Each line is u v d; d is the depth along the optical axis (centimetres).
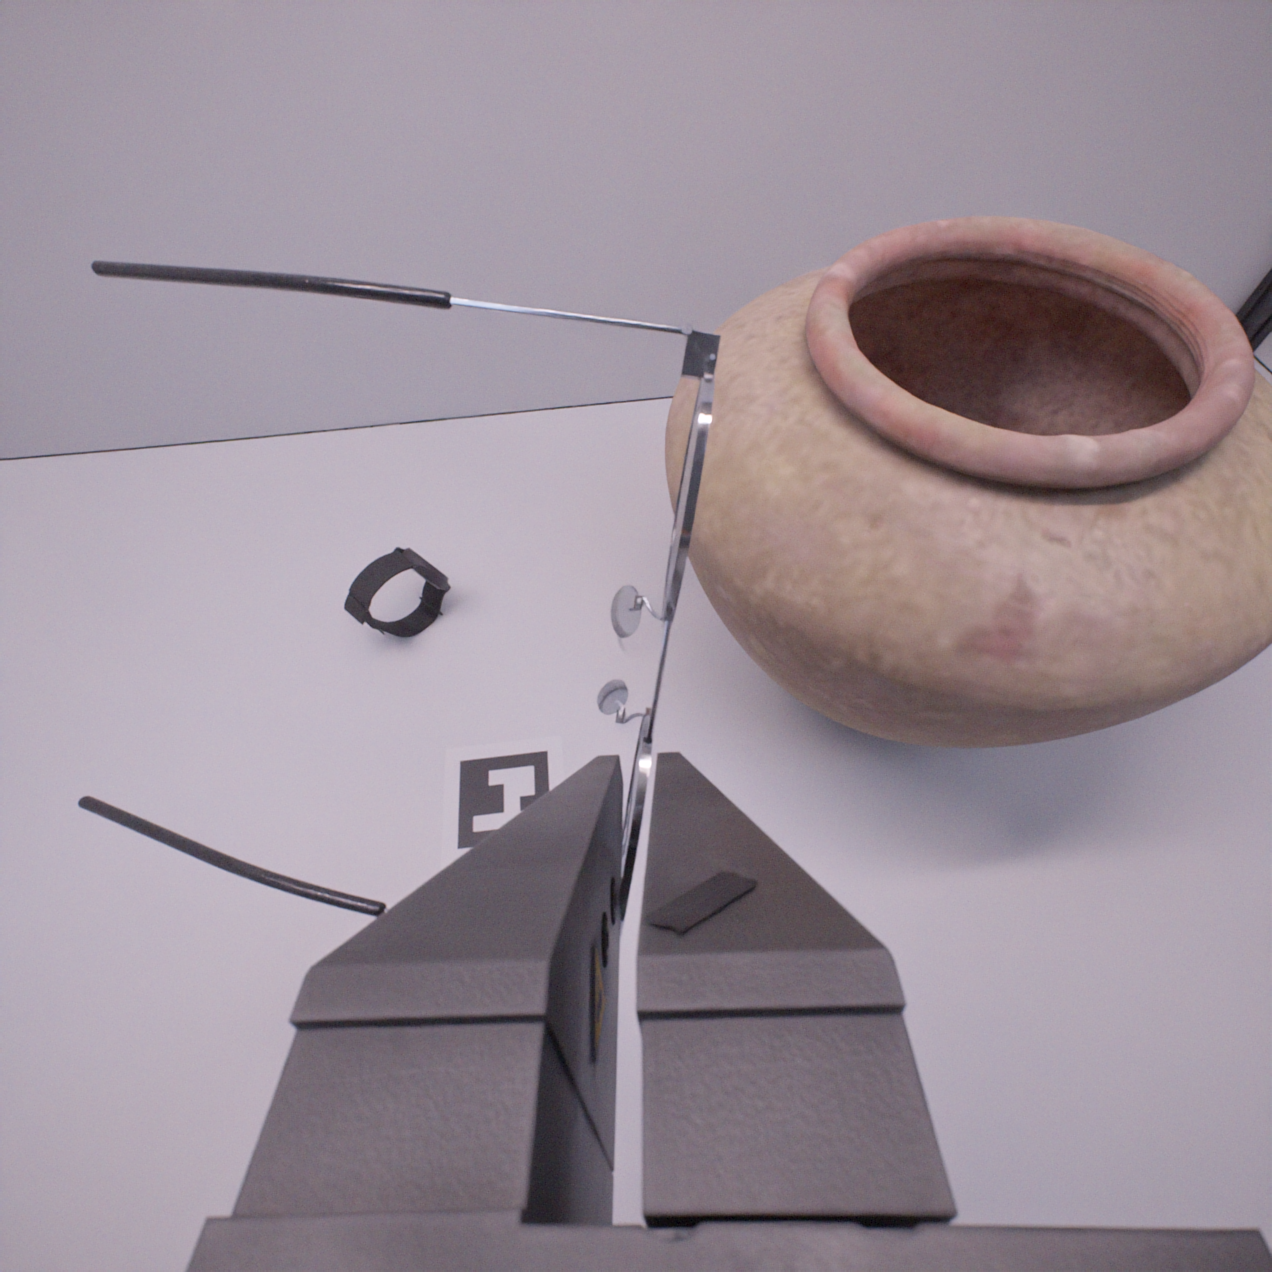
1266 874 32.8
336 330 46.5
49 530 47.6
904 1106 5.9
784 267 46.5
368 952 7.2
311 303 44.8
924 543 22.4
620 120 38.4
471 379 50.7
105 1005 30.9
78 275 42.0
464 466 50.2
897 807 35.0
